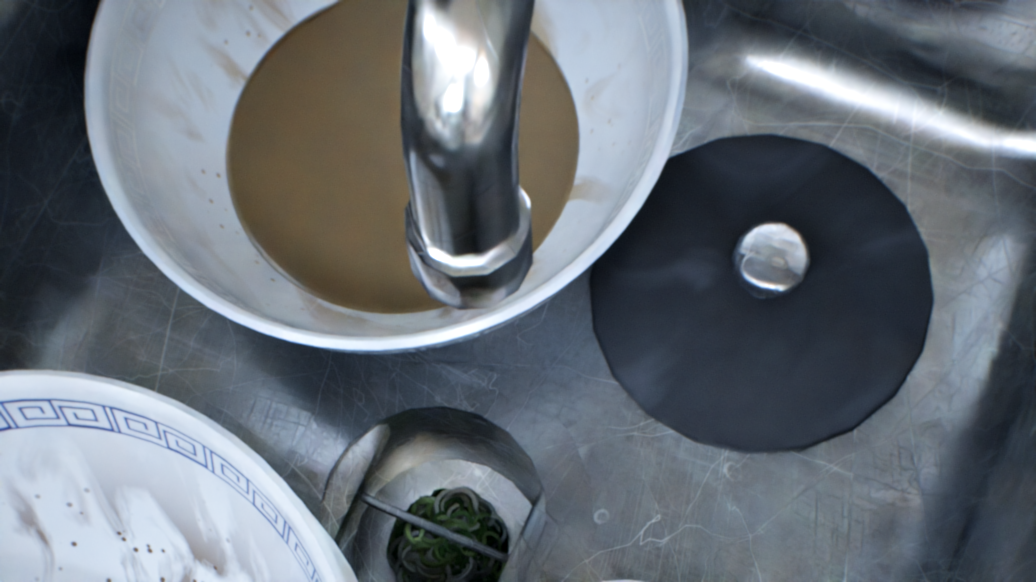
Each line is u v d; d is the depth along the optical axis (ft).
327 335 1.334
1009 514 1.282
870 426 1.560
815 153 1.619
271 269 1.546
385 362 1.632
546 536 1.560
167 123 1.521
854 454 1.555
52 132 1.524
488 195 0.555
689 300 1.586
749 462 1.565
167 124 1.521
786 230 1.501
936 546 1.475
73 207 1.619
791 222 1.593
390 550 1.775
